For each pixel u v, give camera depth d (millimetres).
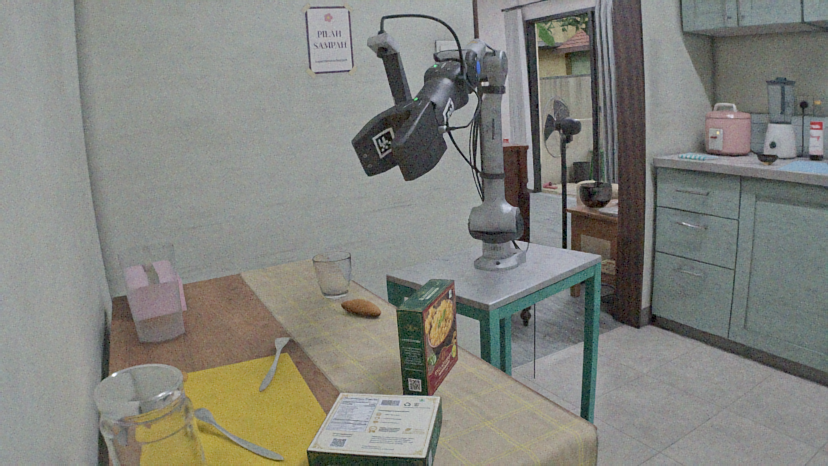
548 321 2833
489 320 1049
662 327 2625
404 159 752
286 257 1692
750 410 1805
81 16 1268
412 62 1796
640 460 1629
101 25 1301
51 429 442
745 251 2118
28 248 507
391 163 841
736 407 1840
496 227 1235
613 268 3058
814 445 1533
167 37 1400
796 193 1874
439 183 1925
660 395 2005
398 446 560
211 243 1567
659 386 2073
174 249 1513
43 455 392
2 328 365
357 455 548
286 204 1665
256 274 1356
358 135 803
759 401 1852
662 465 1586
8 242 428
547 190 6892
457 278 1206
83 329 800
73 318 723
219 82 1500
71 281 772
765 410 1786
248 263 1634
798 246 1904
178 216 1505
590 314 1326
